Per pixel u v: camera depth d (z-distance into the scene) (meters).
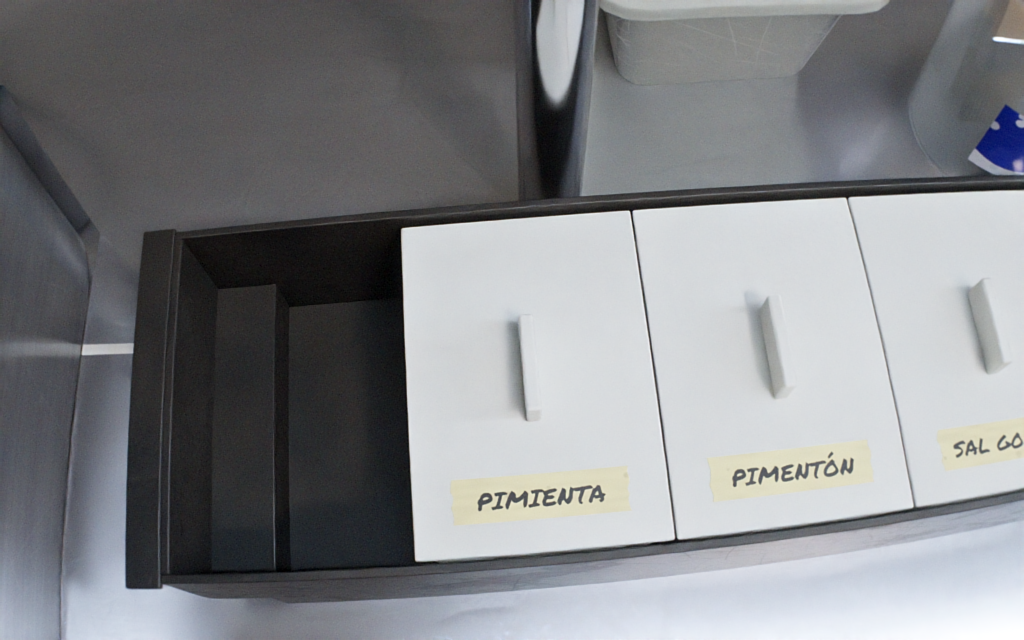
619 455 0.358
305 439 0.441
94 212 0.497
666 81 0.512
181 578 0.335
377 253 0.422
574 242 0.393
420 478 0.355
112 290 0.478
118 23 0.552
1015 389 0.364
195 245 0.399
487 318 0.381
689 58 0.489
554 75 0.347
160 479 0.351
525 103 0.373
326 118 0.517
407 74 0.528
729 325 0.378
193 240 0.394
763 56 0.492
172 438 0.359
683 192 0.396
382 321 0.464
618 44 0.486
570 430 0.362
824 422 0.361
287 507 0.424
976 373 0.368
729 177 0.498
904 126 0.512
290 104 0.522
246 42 0.541
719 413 0.364
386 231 0.404
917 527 0.365
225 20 0.549
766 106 0.517
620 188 0.496
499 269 0.389
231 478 0.406
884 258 0.389
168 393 0.364
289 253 0.415
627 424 0.363
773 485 0.352
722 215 0.398
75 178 0.507
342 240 0.408
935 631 0.402
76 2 0.563
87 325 0.470
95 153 0.513
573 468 0.356
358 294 0.462
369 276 0.444
